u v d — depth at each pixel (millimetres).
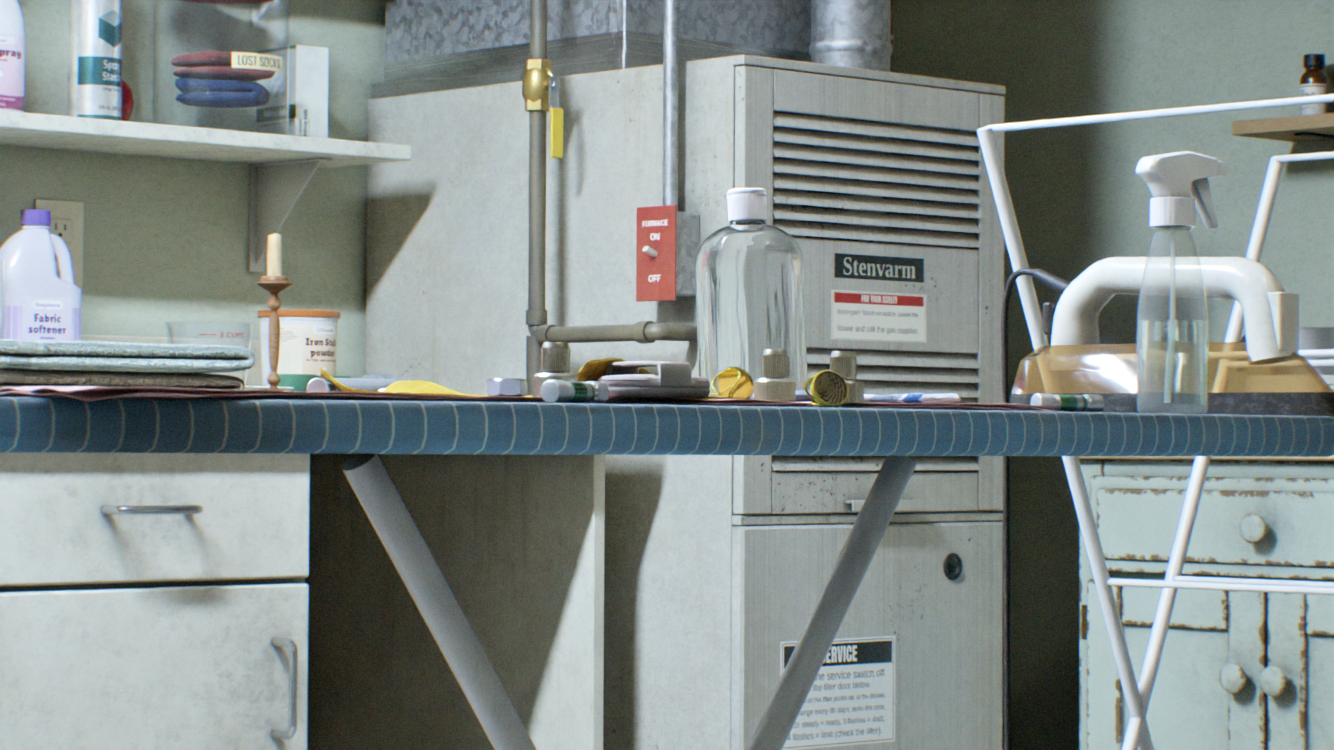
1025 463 4871
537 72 4017
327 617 4254
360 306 4387
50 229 4051
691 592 3906
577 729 3893
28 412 1672
